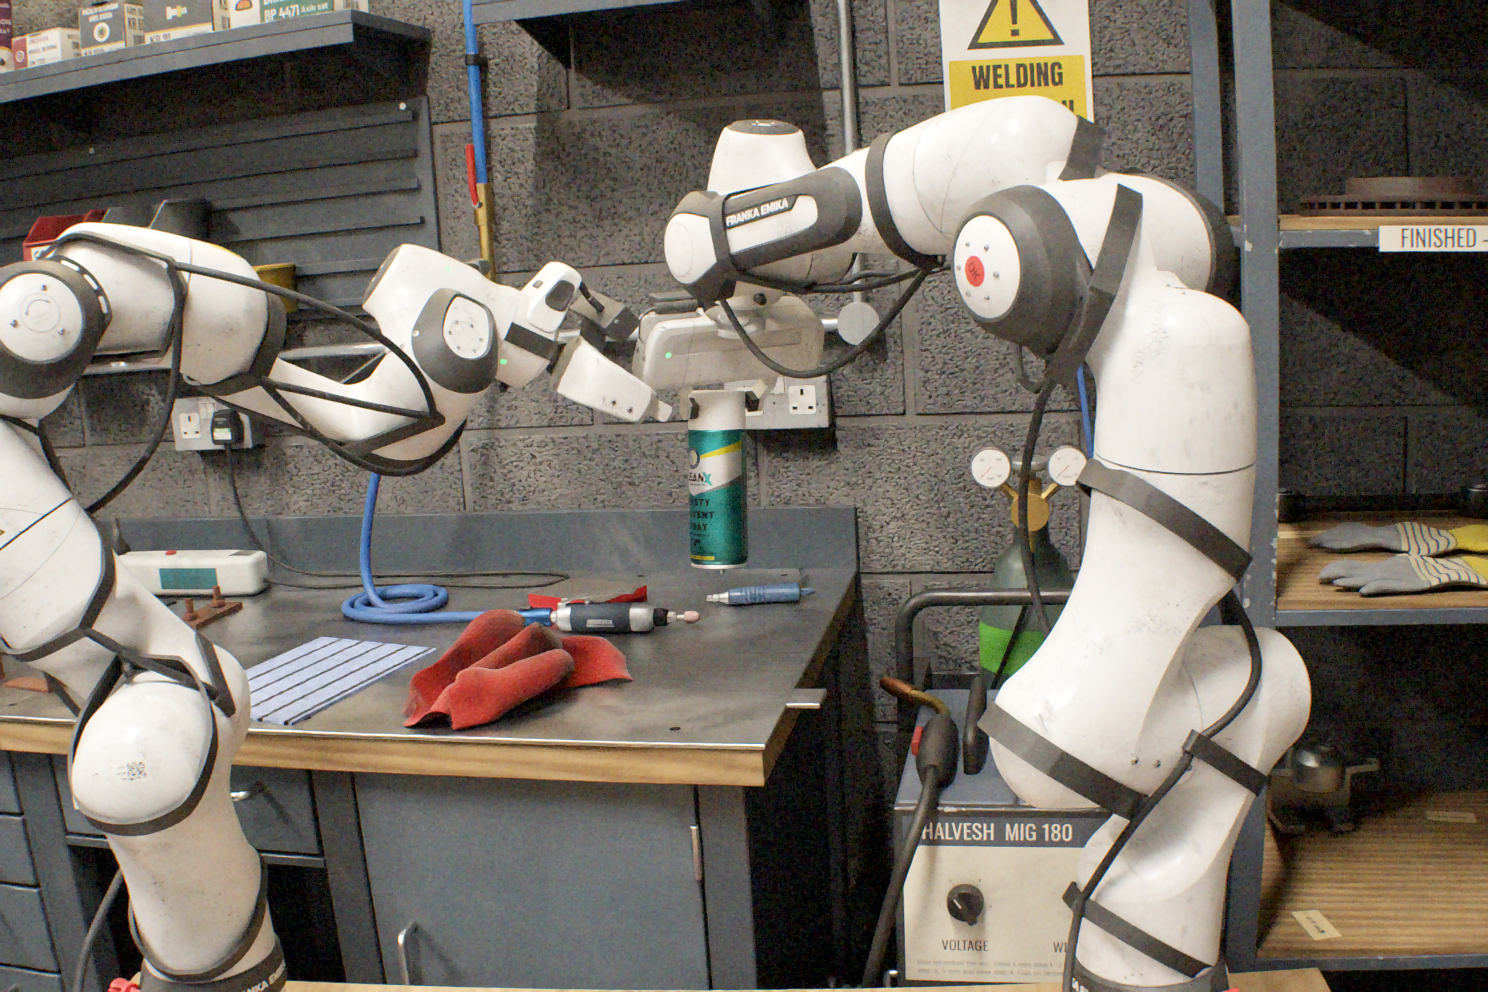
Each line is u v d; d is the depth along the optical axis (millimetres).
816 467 2038
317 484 2213
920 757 1460
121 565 1050
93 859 1684
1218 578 912
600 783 1454
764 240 1159
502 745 1439
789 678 1568
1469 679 1907
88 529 1030
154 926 1057
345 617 1937
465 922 1530
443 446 1355
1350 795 1934
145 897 1049
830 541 2039
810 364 1489
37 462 1015
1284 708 975
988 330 945
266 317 1175
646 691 1554
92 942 1034
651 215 2005
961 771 1497
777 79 1923
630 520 2095
